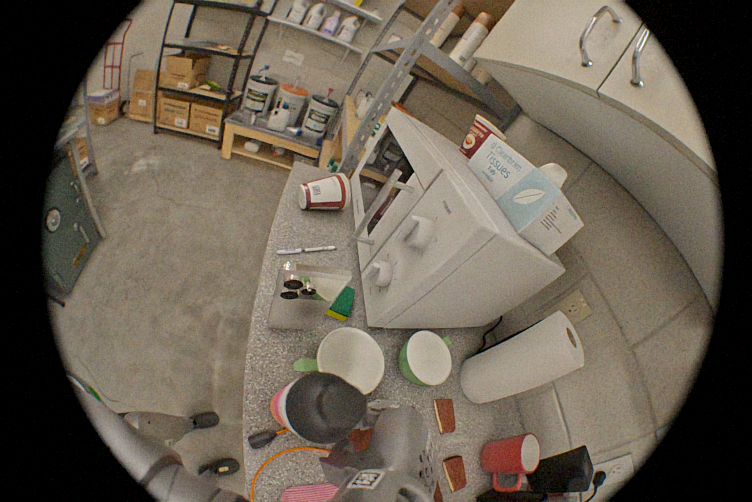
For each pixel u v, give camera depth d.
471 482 0.221
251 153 1.788
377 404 0.187
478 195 0.273
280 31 1.254
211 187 1.398
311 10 1.111
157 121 1.369
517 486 0.171
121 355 0.459
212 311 0.919
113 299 0.558
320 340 0.309
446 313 0.367
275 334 0.278
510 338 0.358
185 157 1.399
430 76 0.951
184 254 0.990
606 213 0.335
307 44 1.457
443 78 0.843
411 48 0.437
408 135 0.381
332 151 1.561
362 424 0.179
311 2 1.136
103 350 0.393
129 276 0.686
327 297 0.241
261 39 1.293
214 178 1.467
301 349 0.284
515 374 0.288
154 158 1.178
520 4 0.259
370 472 0.081
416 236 0.257
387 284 0.324
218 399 0.667
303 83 1.752
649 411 0.123
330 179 0.473
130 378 0.435
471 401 0.354
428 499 0.065
